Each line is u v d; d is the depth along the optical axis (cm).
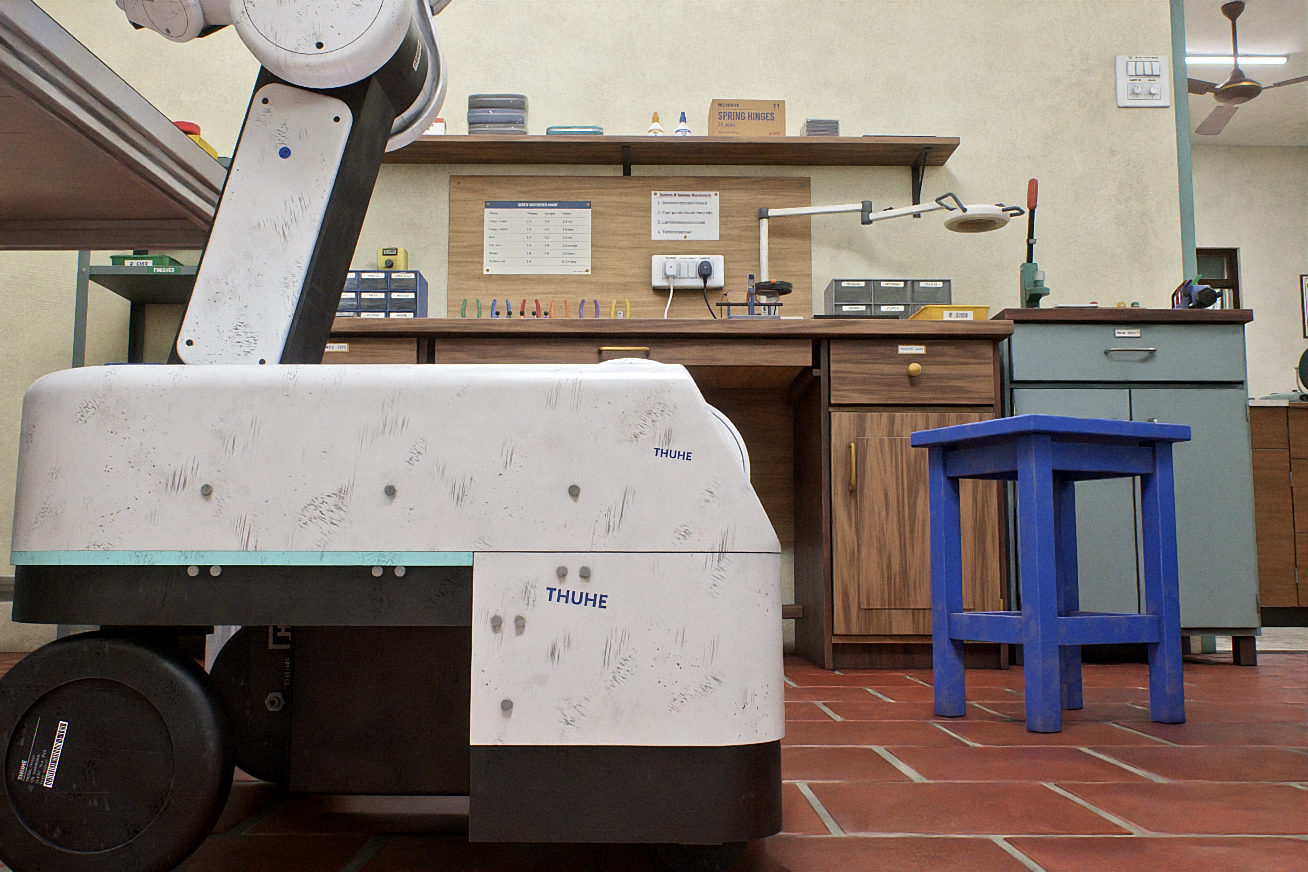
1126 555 293.2
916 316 295.8
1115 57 352.1
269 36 106.0
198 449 86.9
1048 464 177.4
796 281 342.9
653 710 84.0
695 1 353.5
